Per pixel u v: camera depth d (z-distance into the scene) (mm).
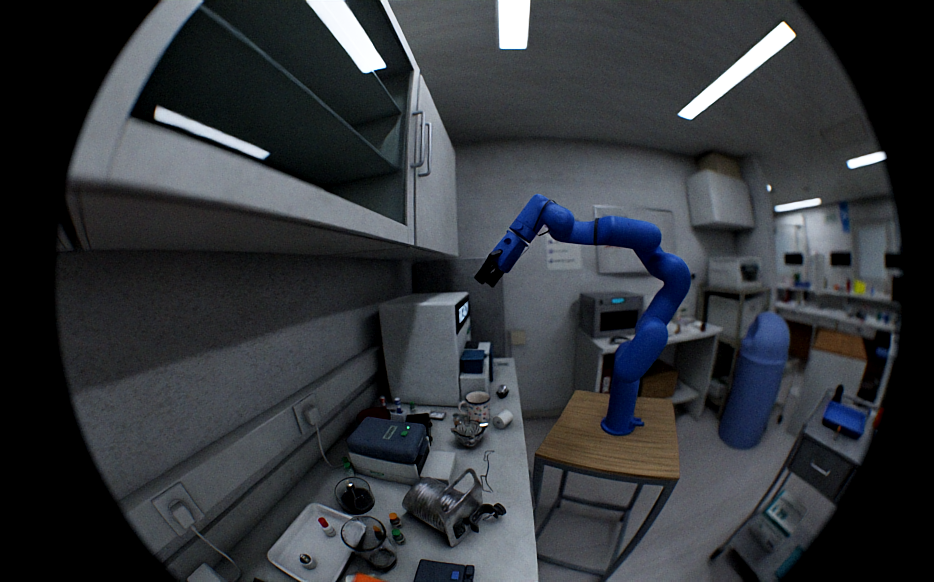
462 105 1434
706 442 1086
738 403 964
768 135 805
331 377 621
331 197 285
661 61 729
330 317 708
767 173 1379
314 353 609
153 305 147
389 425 557
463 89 1253
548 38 788
